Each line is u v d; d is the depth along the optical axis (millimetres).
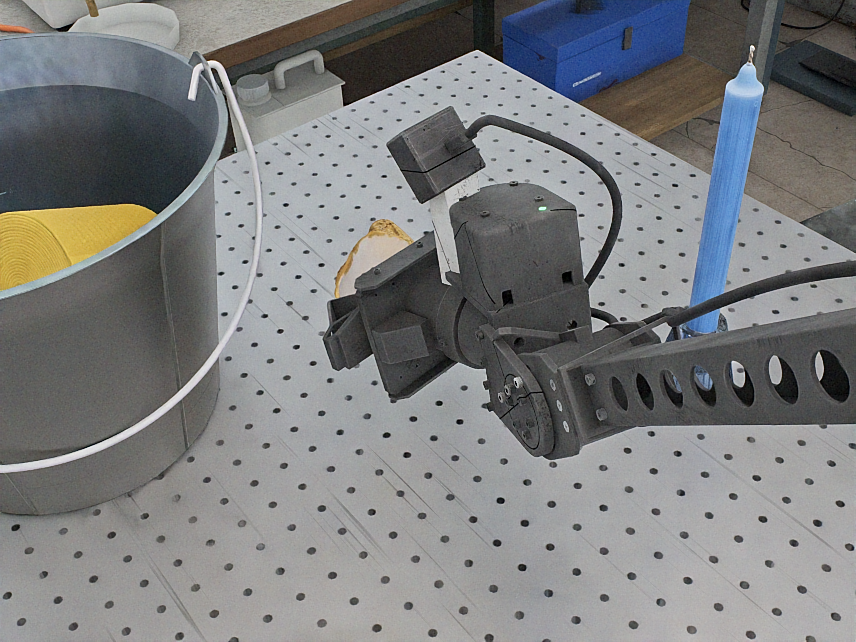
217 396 802
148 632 653
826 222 1655
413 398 794
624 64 2249
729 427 756
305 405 794
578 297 586
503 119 557
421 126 587
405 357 655
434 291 651
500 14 3042
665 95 2228
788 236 919
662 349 441
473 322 620
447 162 592
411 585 669
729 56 2785
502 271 565
